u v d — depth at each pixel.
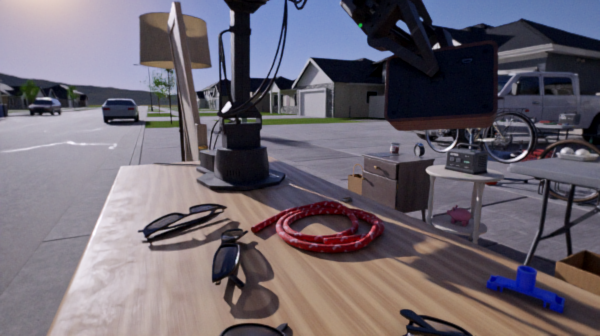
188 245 0.422
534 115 7.794
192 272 0.354
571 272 1.558
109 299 0.305
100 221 0.509
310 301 0.302
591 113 8.076
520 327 0.267
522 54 12.327
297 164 5.626
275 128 14.217
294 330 0.263
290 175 0.842
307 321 0.274
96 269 0.361
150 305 0.296
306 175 0.842
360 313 0.285
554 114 7.894
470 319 0.277
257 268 0.363
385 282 0.335
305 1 0.482
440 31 0.360
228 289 0.322
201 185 0.737
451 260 0.382
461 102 0.292
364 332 0.261
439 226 2.263
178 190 0.694
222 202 0.609
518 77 7.690
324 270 0.359
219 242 0.432
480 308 0.292
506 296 0.310
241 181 0.728
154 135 10.919
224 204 0.596
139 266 0.367
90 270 0.358
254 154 0.733
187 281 0.336
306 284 0.331
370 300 0.304
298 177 0.819
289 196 0.649
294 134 11.339
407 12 0.299
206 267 0.365
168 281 0.336
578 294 0.314
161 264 0.372
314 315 0.282
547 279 0.341
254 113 0.764
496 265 0.370
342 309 0.291
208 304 0.298
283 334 0.244
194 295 0.312
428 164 2.637
